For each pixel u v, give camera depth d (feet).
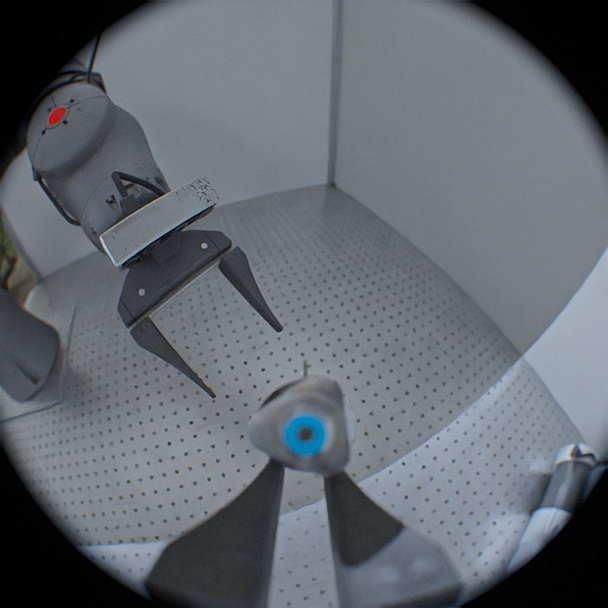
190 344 1.527
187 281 0.699
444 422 1.186
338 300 1.806
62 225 1.855
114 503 0.767
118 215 0.548
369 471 1.037
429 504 0.878
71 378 1.237
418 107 1.545
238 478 1.000
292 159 2.810
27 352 1.022
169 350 0.600
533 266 1.217
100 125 0.429
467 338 1.574
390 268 2.076
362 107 2.111
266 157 2.655
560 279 1.039
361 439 1.157
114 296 1.806
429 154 1.700
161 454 1.029
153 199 0.628
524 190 1.097
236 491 0.951
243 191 2.839
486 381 1.335
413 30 1.095
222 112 2.052
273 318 0.779
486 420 1.157
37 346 1.126
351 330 1.632
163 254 0.591
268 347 1.537
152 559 0.608
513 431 1.074
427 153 1.714
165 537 0.714
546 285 1.151
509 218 1.285
